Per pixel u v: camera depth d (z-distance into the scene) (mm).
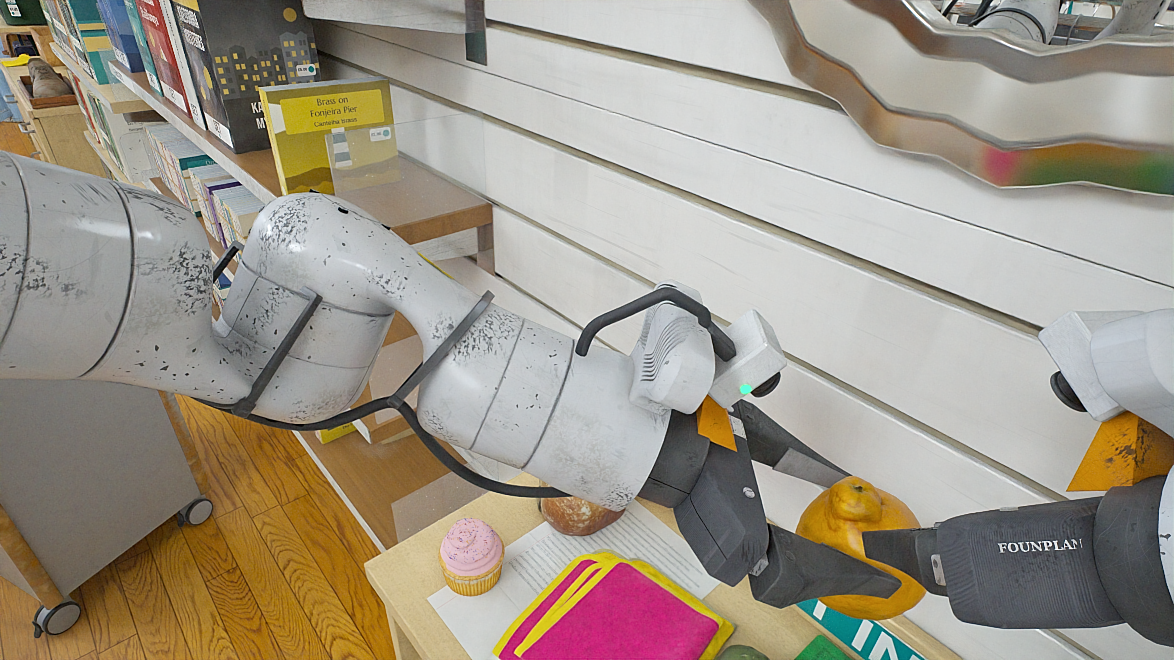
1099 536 201
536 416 278
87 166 2228
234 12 810
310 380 271
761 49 446
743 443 326
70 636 1416
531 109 659
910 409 454
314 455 1122
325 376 275
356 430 1180
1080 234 344
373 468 1101
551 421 279
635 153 570
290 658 1398
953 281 402
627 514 682
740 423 341
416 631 560
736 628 576
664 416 289
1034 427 396
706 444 302
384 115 773
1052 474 397
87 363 200
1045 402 386
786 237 496
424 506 1036
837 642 565
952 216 389
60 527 1349
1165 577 173
